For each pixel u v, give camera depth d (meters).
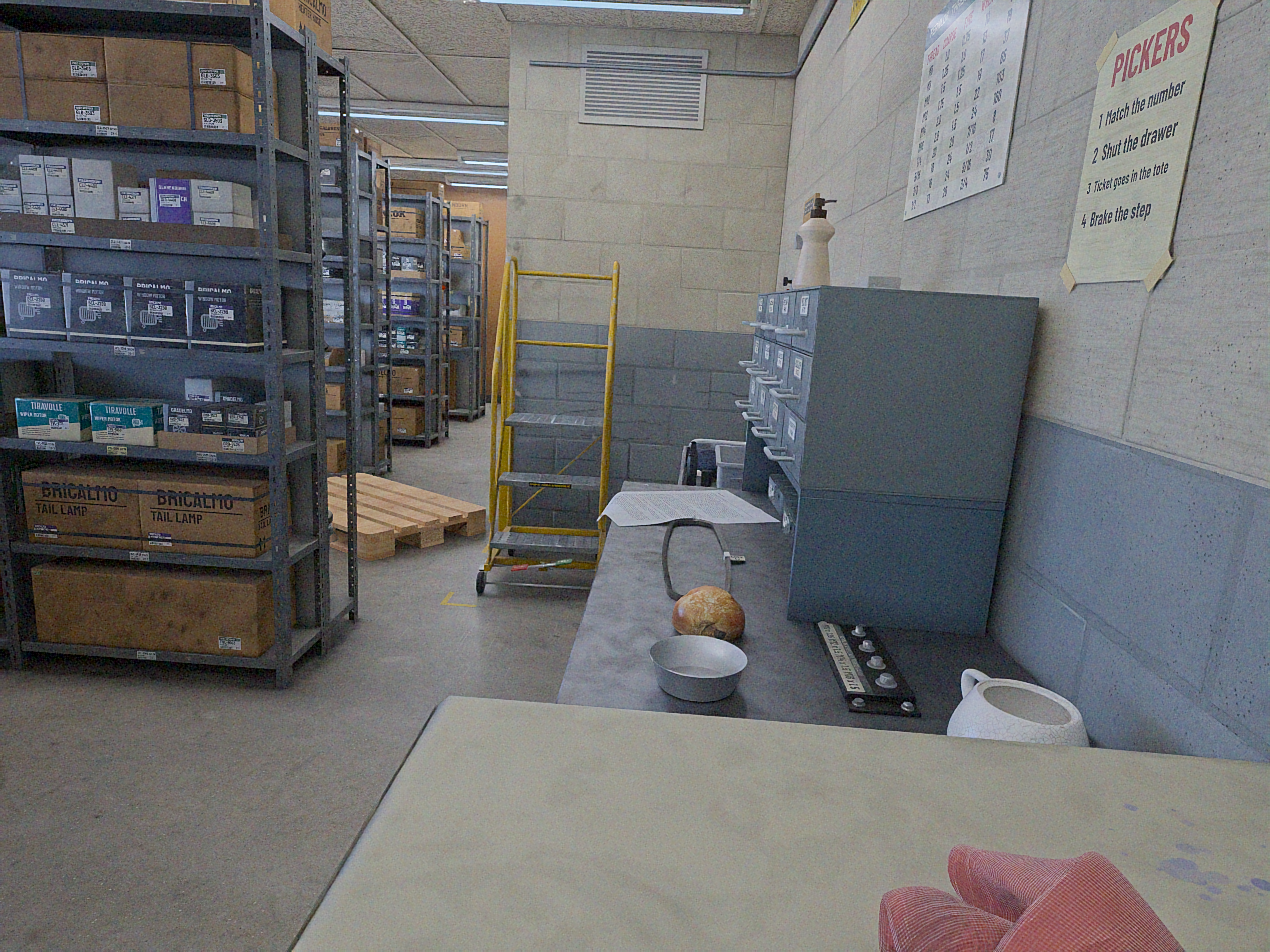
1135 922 0.247
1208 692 0.727
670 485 2.027
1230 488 0.715
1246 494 0.696
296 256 2.577
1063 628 0.986
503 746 0.418
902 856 0.352
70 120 2.387
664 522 1.678
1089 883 0.256
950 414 1.111
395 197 6.581
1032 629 1.066
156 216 2.437
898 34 1.993
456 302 8.611
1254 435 0.689
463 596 3.637
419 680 2.831
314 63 2.608
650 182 4.033
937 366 1.099
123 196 2.430
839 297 1.087
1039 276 1.117
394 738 2.458
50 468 2.683
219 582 2.663
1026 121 1.202
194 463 2.886
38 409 2.576
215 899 1.786
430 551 4.238
